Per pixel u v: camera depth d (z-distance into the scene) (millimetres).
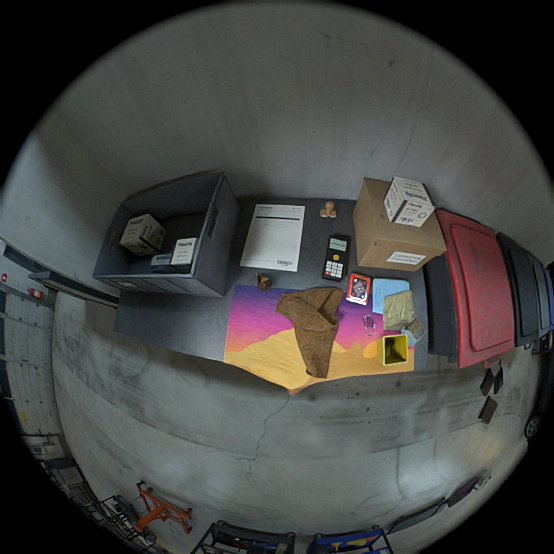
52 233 299
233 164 626
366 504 778
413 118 285
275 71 243
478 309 396
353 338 562
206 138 488
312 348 545
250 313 623
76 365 1523
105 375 1434
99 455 1058
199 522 775
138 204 654
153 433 1216
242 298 640
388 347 533
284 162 610
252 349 590
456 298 457
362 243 568
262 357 580
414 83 154
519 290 352
